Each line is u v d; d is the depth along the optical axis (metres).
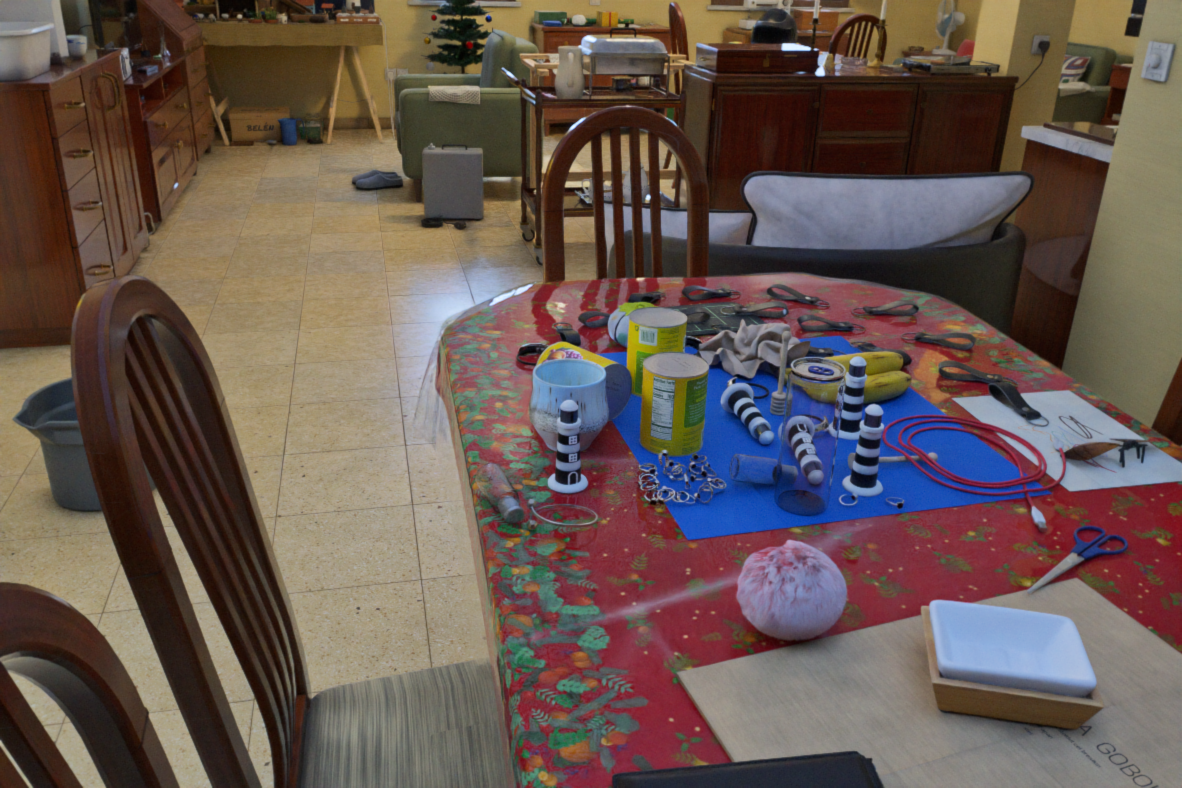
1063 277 2.790
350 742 1.115
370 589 2.176
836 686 0.792
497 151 5.366
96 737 0.569
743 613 0.844
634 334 1.276
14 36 3.025
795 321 1.591
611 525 1.013
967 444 1.202
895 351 1.425
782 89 4.341
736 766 0.697
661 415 1.133
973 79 4.503
